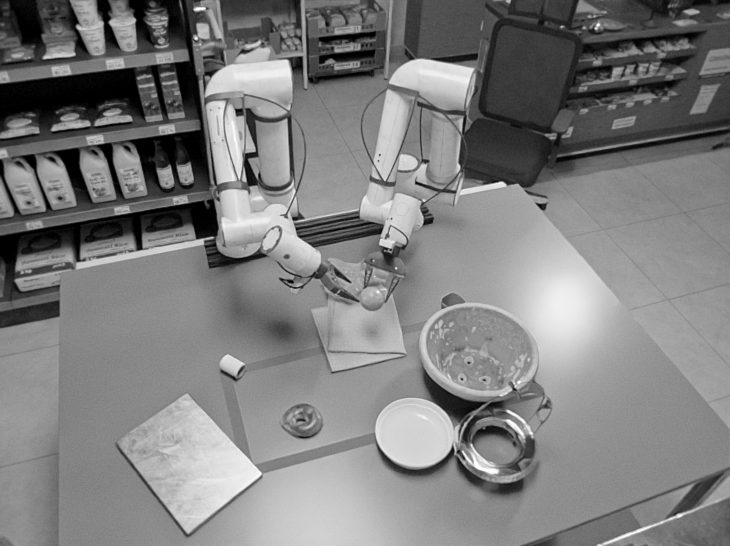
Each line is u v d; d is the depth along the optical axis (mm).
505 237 2176
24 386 2692
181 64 2773
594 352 1808
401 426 1598
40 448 2478
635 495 1486
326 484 1485
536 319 1897
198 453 1516
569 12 3015
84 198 2739
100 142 2500
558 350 1810
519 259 2094
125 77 2731
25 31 2458
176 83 2485
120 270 1996
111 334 1801
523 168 3186
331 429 1596
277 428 1593
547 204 3769
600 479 1515
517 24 3181
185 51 2365
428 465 1481
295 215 1974
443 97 1678
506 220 2246
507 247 2137
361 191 3805
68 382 1674
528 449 1498
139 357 1744
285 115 1697
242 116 2920
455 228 2203
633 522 2093
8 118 2485
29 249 2916
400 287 1979
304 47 4487
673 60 3938
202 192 2793
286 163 1839
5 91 2604
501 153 3276
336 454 1544
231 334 1816
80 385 1668
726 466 1549
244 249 1995
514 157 3252
